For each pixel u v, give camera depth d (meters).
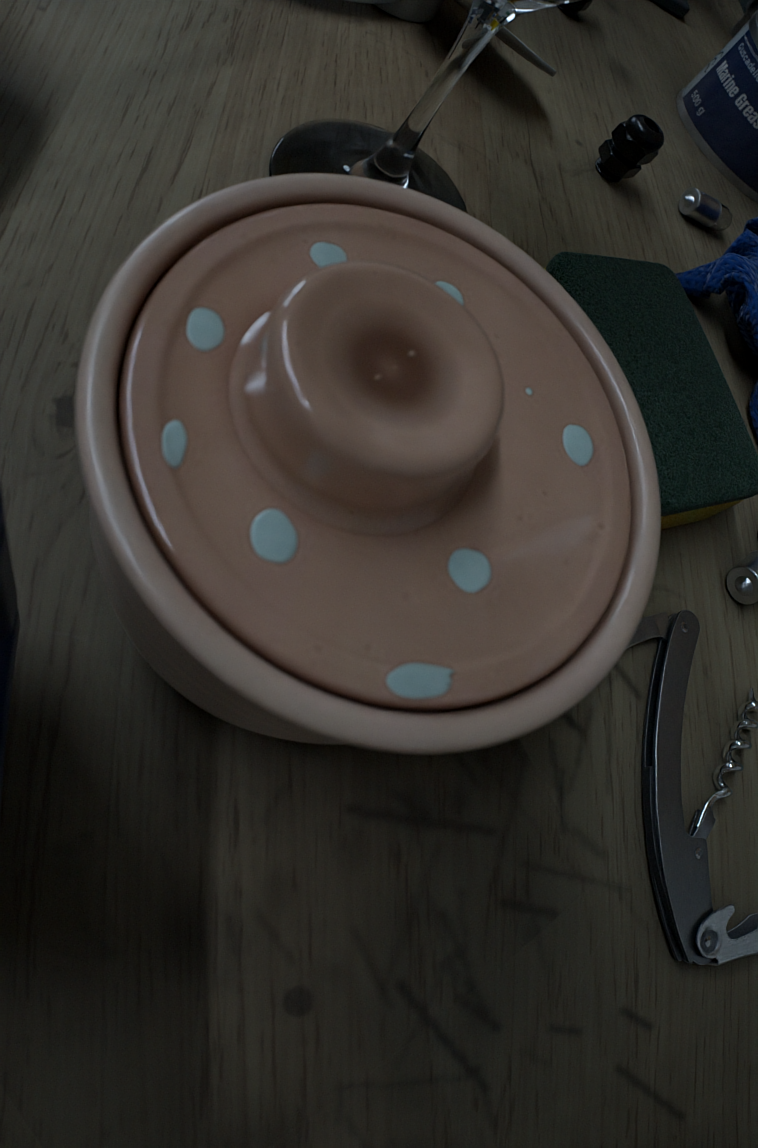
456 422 0.116
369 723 0.108
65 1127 0.133
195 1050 0.150
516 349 0.147
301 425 0.106
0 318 0.179
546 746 0.213
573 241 0.288
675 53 0.417
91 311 0.191
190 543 0.106
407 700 0.114
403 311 0.119
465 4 0.262
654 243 0.315
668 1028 0.204
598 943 0.202
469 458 0.114
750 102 0.338
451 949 0.183
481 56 0.309
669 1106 0.196
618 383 0.153
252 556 0.111
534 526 0.136
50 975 0.143
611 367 0.154
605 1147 0.183
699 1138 0.197
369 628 0.116
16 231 0.187
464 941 0.185
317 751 0.184
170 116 0.221
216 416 0.115
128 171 0.208
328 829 0.180
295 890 0.172
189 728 0.173
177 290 0.117
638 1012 0.201
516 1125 0.175
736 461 0.239
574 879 0.204
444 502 0.128
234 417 0.117
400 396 0.115
